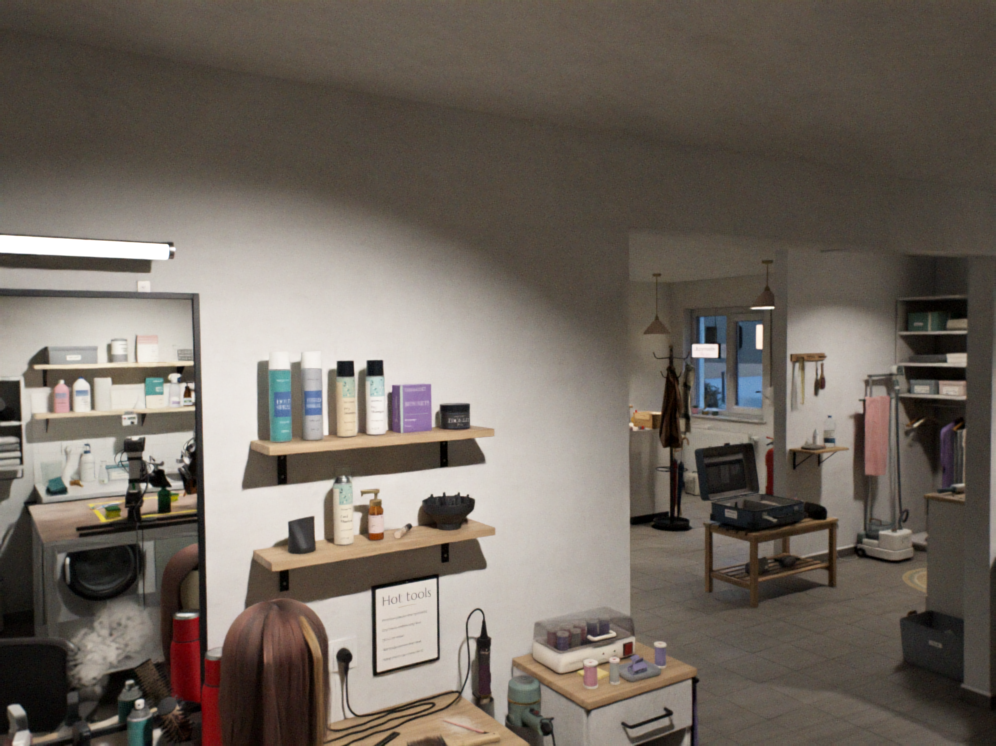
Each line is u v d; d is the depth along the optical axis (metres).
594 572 2.747
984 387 4.074
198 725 2.026
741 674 4.533
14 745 1.754
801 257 6.505
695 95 2.318
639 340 9.987
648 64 2.050
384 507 2.327
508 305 2.528
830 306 6.718
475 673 2.509
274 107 2.123
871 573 6.430
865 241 3.475
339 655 2.241
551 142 2.594
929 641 4.562
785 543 6.407
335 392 2.236
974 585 4.150
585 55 1.979
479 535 2.316
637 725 2.287
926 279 7.424
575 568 2.703
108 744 1.967
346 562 2.271
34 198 1.846
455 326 2.430
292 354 2.169
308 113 2.171
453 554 2.453
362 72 2.087
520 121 2.529
